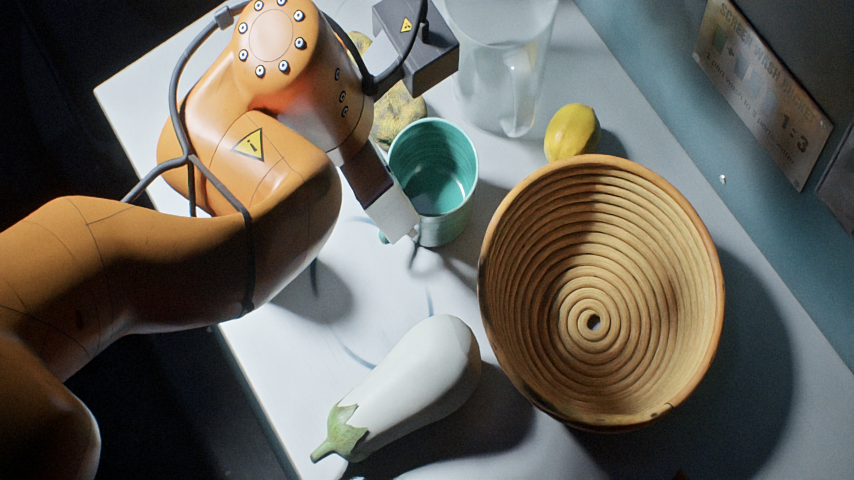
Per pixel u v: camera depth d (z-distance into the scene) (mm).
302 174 775
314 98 827
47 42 1828
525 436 1077
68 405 615
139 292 713
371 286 1137
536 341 1100
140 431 2056
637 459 1066
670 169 1177
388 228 973
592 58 1229
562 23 1246
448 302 1129
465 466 1067
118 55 1816
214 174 798
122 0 1855
